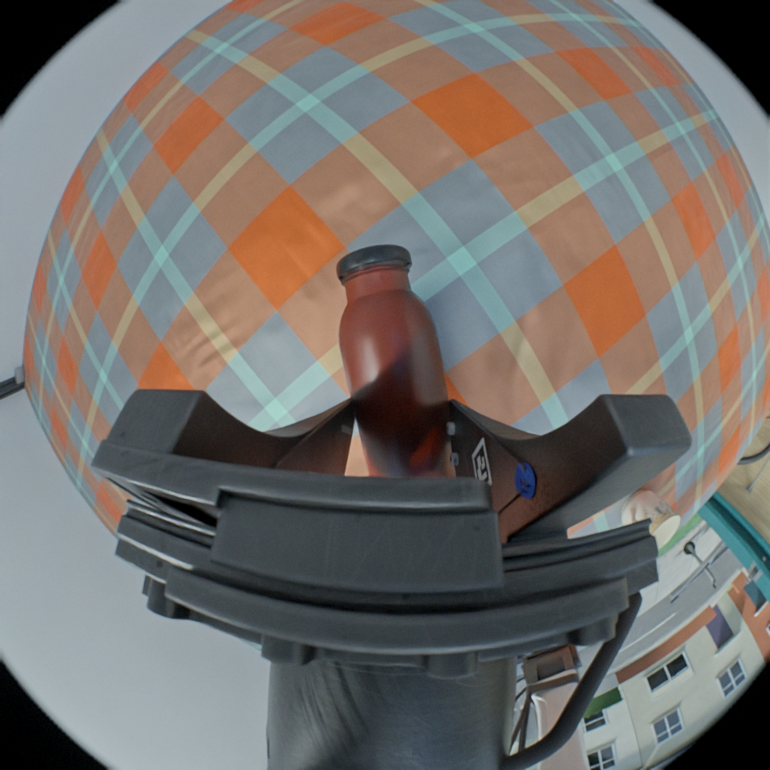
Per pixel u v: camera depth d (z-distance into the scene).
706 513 0.707
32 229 0.135
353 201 0.175
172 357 0.223
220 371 0.224
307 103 0.145
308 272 0.194
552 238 0.171
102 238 0.184
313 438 0.085
